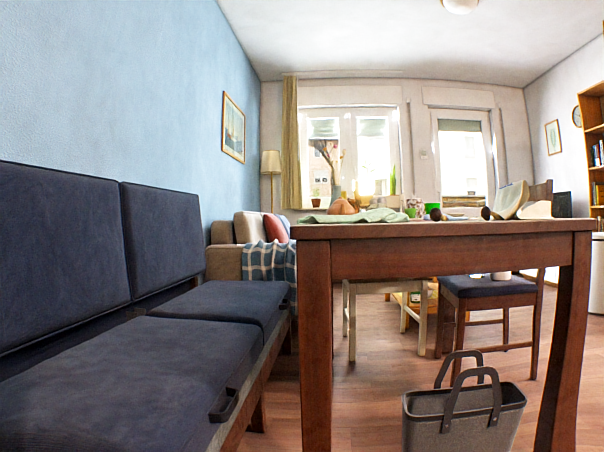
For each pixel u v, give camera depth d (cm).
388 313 261.0
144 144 145.1
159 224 136.6
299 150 384.0
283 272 207.5
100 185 97.5
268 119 407.2
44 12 73.0
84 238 86.1
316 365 68.9
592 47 238.8
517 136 385.1
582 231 64.8
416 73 379.5
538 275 121.8
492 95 386.7
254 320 110.5
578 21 214.5
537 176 374.8
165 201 144.3
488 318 222.9
